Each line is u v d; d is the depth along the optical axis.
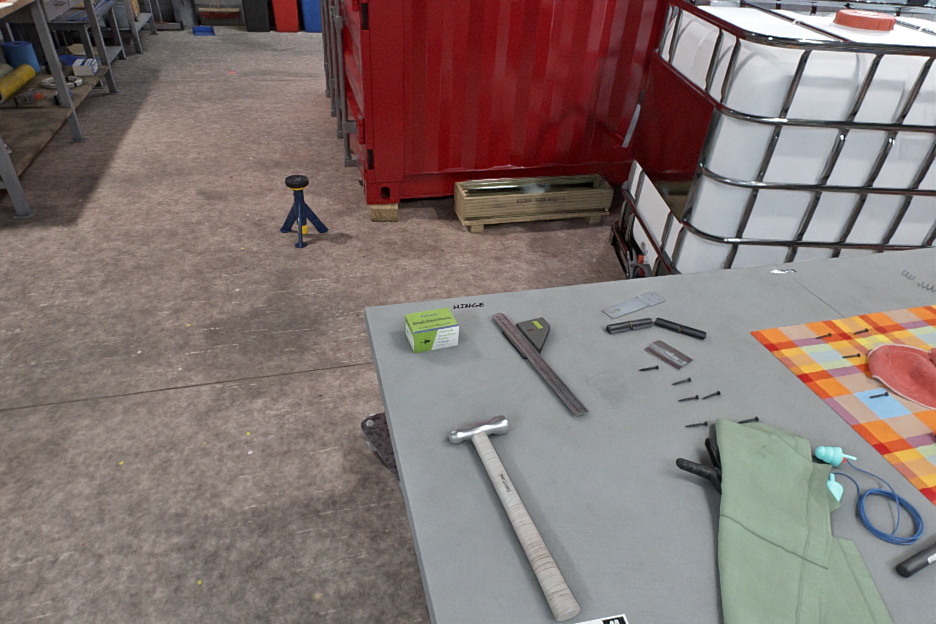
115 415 1.968
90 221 3.042
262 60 5.946
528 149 3.258
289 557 1.588
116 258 2.765
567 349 1.117
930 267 1.460
